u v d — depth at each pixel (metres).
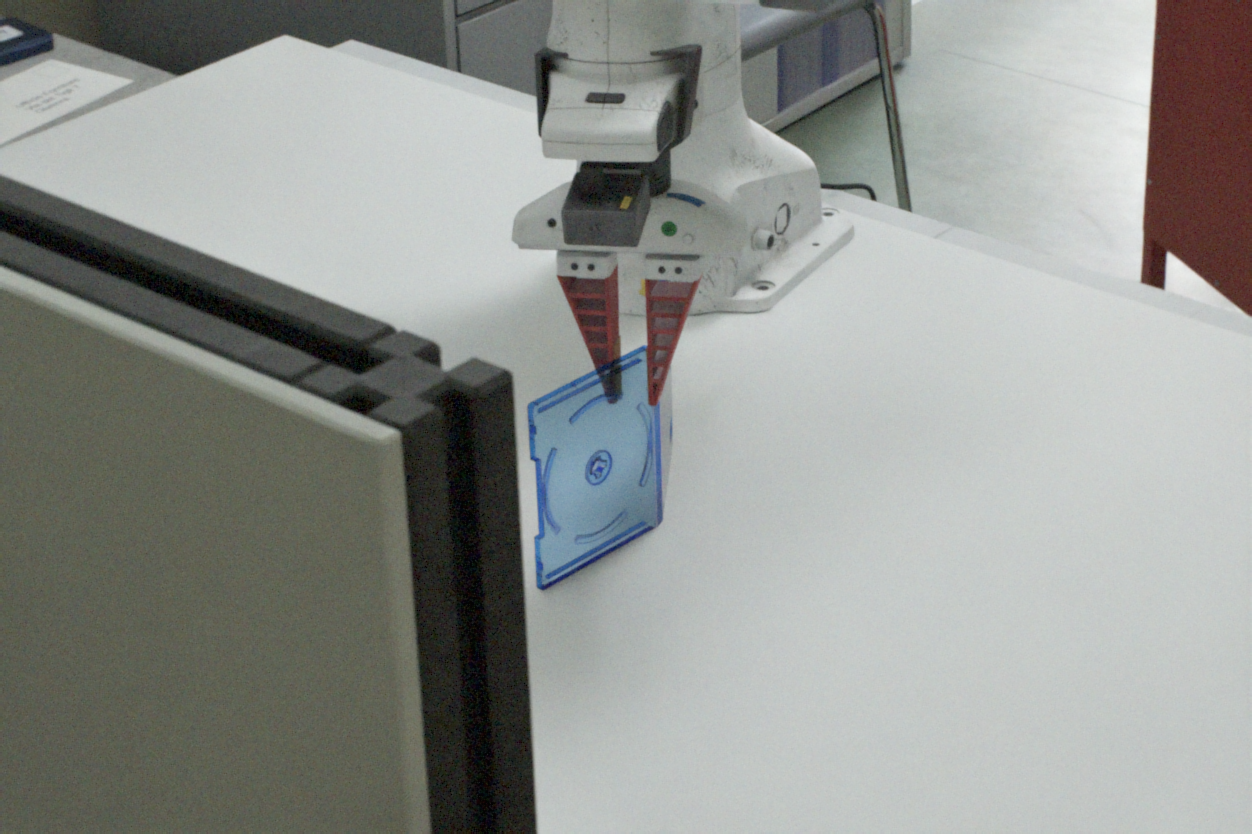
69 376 0.578
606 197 1.631
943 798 1.553
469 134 2.363
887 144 4.496
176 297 0.587
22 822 0.660
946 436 1.899
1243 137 3.597
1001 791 1.557
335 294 2.111
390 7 3.196
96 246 0.599
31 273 0.587
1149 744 1.590
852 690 1.645
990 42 4.855
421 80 2.468
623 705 1.638
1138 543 1.774
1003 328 2.031
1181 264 4.094
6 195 0.620
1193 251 3.772
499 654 0.565
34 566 0.615
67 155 2.349
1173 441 1.884
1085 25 4.909
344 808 0.572
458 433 0.544
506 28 3.220
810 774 1.575
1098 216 4.242
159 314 0.568
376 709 0.552
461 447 0.545
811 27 3.780
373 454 0.522
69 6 3.574
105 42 3.575
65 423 0.586
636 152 1.604
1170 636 1.683
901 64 4.780
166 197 2.271
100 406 0.575
